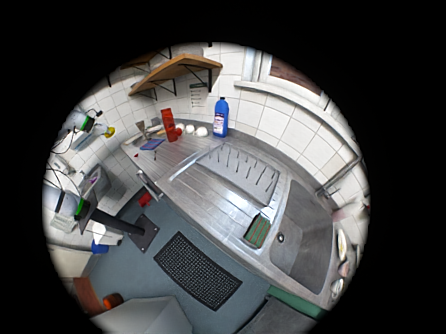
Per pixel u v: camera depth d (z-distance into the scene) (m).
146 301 0.613
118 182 0.930
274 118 0.278
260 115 0.314
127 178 1.026
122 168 0.878
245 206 0.304
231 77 0.195
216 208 0.301
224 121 0.416
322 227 0.317
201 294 0.788
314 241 0.337
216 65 0.132
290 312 0.254
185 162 0.397
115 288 0.674
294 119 0.208
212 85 0.283
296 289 0.148
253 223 0.255
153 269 0.915
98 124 0.177
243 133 0.464
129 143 0.600
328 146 0.150
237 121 0.432
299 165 0.347
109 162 0.680
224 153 0.431
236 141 0.510
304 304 0.219
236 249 0.236
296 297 0.346
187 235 1.132
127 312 0.325
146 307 0.479
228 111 0.363
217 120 0.426
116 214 1.124
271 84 0.169
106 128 0.239
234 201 0.312
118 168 0.828
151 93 0.475
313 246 0.324
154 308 0.474
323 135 0.142
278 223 0.266
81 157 0.343
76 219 0.265
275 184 0.337
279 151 0.391
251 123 0.388
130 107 0.455
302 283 0.232
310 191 0.334
